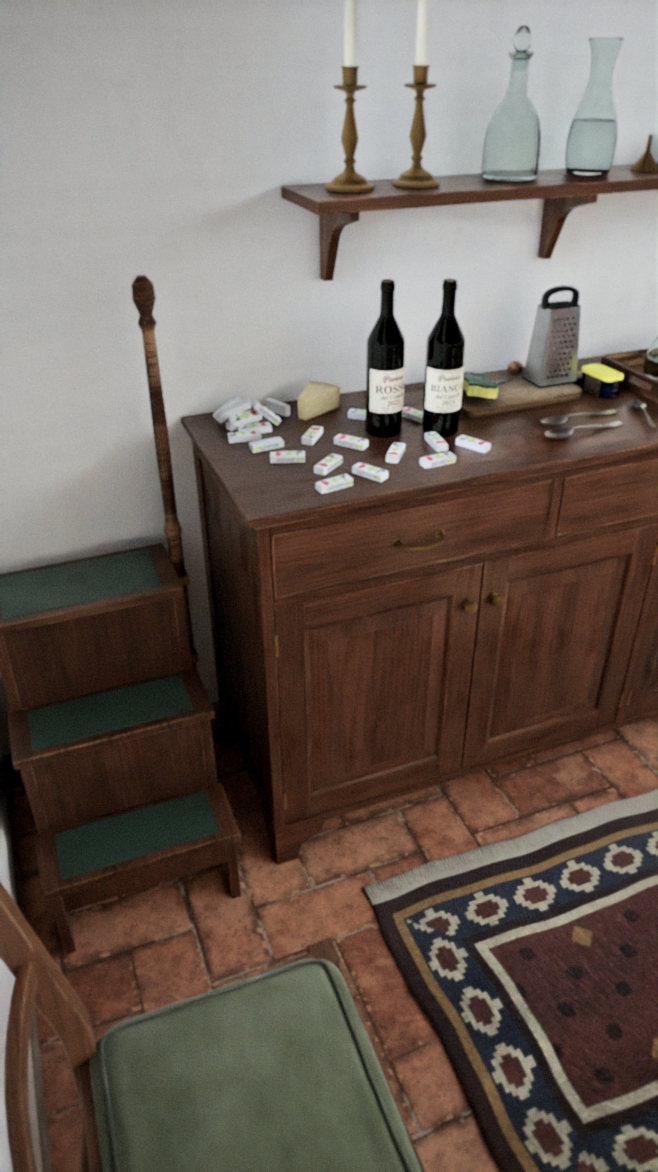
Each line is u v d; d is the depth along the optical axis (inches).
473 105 67.34
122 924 71.54
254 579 61.21
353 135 60.67
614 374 74.09
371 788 76.22
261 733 72.18
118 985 66.95
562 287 71.76
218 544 72.72
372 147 66.04
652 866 76.15
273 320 70.14
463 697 74.60
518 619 72.24
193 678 71.76
